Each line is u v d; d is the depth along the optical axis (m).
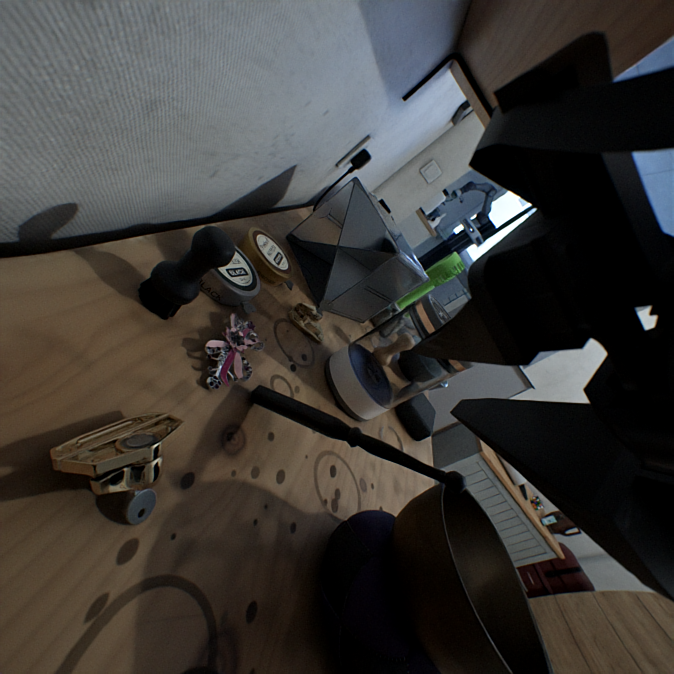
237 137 0.338
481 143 0.084
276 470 0.301
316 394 0.415
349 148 0.703
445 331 0.121
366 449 0.280
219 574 0.217
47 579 0.163
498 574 0.293
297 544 0.277
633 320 0.098
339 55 0.331
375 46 0.369
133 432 0.200
